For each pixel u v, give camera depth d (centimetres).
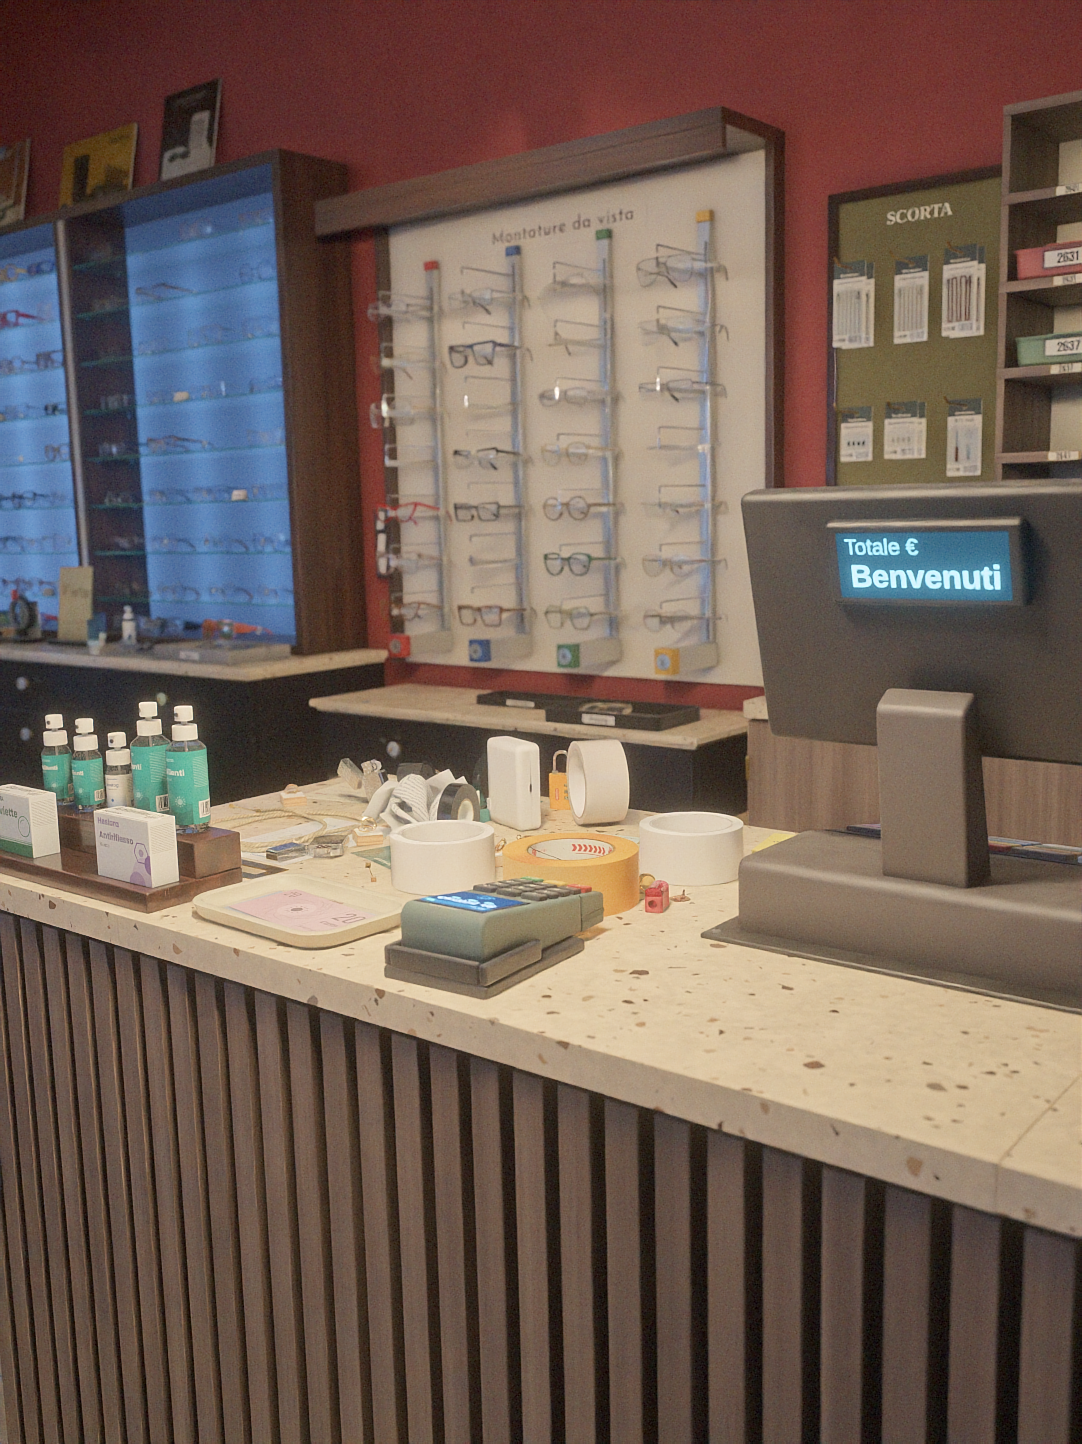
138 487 401.4
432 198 291.2
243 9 353.9
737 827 129.3
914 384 252.5
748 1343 86.0
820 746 239.4
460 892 108.5
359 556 351.0
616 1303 92.0
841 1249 80.3
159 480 396.7
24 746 384.7
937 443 251.3
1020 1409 74.5
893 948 103.9
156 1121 124.3
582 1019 94.9
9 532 451.0
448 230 318.2
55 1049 133.9
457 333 320.7
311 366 333.7
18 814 136.9
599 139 263.0
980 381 244.8
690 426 284.3
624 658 302.8
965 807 99.7
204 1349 124.3
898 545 99.0
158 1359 129.5
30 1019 136.2
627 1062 88.1
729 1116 83.6
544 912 106.3
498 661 326.2
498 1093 96.4
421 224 323.2
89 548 390.7
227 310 368.2
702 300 276.5
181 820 128.7
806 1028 92.2
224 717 326.1
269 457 365.4
